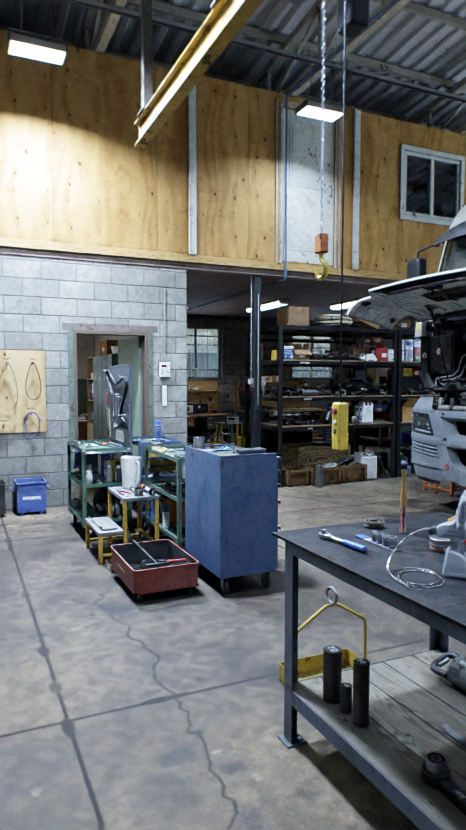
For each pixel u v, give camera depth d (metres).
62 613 3.765
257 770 2.247
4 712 2.640
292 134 7.911
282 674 2.881
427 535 2.361
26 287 6.686
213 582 4.346
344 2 2.756
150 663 3.098
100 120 6.889
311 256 8.150
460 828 1.647
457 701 2.300
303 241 8.075
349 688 2.208
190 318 12.579
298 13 7.600
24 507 6.495
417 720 2.171
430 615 1.660
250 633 3.467
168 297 7.369
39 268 6.732
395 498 7.465
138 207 7.132
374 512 6.668
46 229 6.721
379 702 2.293
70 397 6.954
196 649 3.260
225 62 8.523
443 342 6.574
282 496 7.593
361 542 2.259
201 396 12.762
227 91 7.502
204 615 3.733
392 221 8.663
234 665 3.077
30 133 6.590
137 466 5.198
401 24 7.940
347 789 2.143
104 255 7.025
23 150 6.572
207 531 4.203
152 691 2.819
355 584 1.974
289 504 7.100
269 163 7.801
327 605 2.820
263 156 7.760
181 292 7.434
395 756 1.963
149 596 4.063
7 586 4.260
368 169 8.438
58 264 6.812
